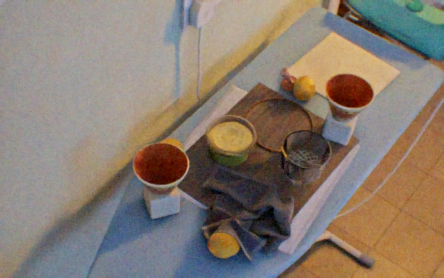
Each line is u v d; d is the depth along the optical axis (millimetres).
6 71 984
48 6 986
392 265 2252
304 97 1442
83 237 1439
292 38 1593
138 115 1364
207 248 1231
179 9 1286
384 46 1596
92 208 1406
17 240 1236
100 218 1458
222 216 1260
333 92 1364
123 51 1204
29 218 1231
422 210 2397
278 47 1571
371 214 2373
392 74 1533
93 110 1222
